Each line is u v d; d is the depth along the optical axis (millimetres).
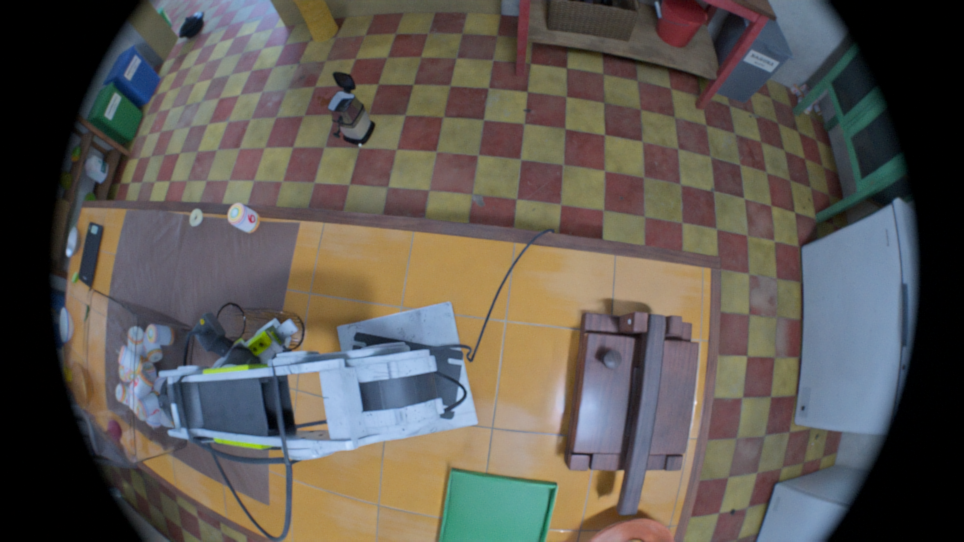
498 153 1726
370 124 1755
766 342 1497
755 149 1700
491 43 1869
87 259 761
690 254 711
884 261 875
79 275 752
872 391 836
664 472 627
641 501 617
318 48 1930
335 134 1620
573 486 632
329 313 714
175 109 1938
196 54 2052
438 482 643
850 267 1125
